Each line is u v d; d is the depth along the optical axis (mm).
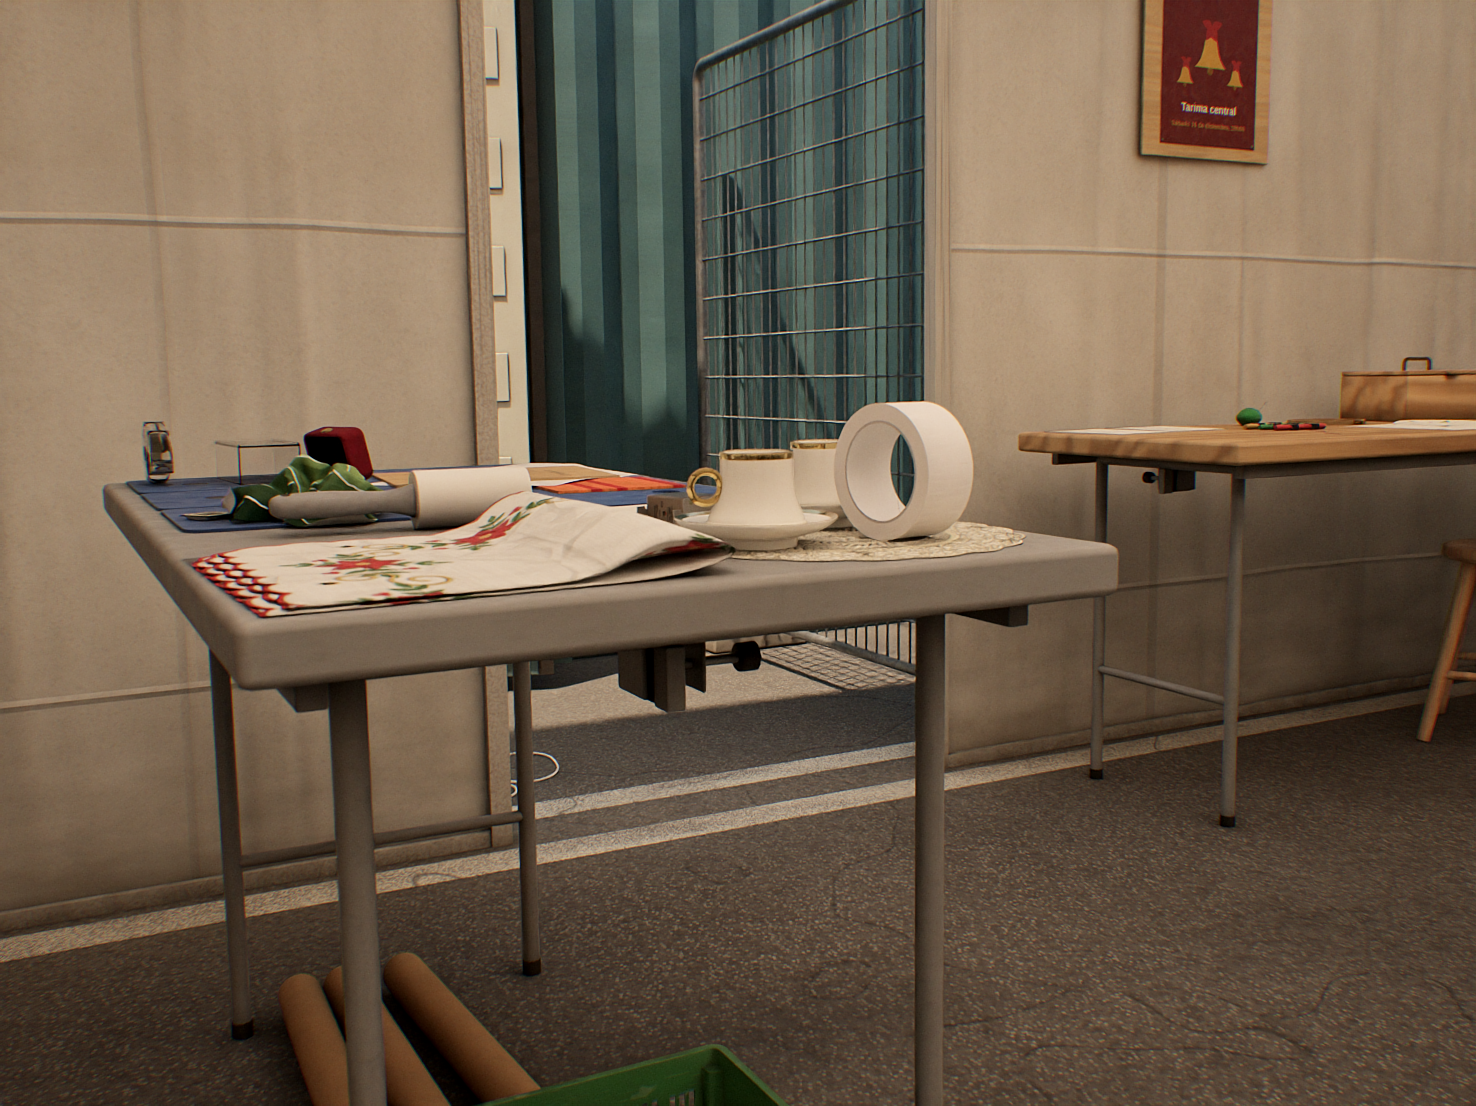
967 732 3117
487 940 2173
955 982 2001
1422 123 3594
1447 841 2562
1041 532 3153
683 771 3082
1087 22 3062
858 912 2265
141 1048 1837
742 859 2519
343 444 1402
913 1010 1915
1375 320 3593
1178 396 3304
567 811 2808
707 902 2317
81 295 2204
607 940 2167
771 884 2394
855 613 950
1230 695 2626
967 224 2970
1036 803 2820
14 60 2128
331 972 1942
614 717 3576
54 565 2229
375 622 799
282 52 2302
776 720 3522
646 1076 1430
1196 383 3325
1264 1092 1686
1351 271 3531
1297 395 3481
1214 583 3422
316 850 1881
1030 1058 1778
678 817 2763
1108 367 3196
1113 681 3304
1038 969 2041
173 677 2329
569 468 1893
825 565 962
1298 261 3433
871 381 4732
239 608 816
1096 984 1988
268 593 841
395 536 1175
